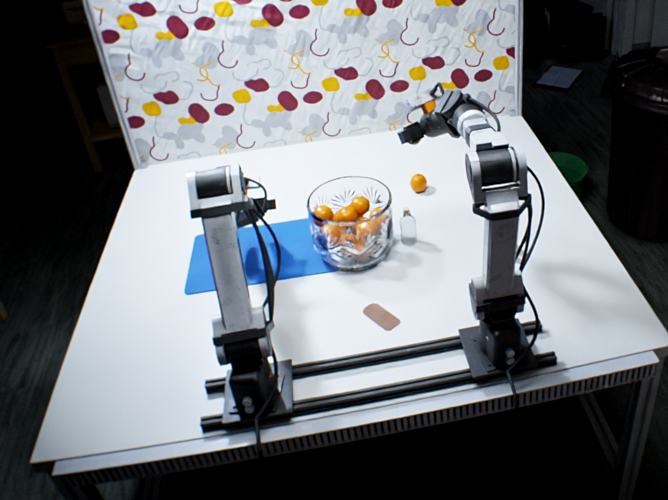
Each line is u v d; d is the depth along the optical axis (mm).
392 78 1997
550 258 1516
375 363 1259
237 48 1844
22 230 2934
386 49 1945
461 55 2007
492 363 1208
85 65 3531
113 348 1312
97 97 3639
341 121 2033
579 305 1378
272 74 1907
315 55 1906
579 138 3467
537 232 1240
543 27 4536
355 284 1465
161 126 1911
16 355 2250
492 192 1029
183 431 1134
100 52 1745
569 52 4327
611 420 1956
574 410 1995
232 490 1793
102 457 1089
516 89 2087
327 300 1423
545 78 4131
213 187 1095
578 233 1592
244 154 1997
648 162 2498
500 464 1845
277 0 1800
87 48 3038
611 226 2796
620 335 1299
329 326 1354
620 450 1501
